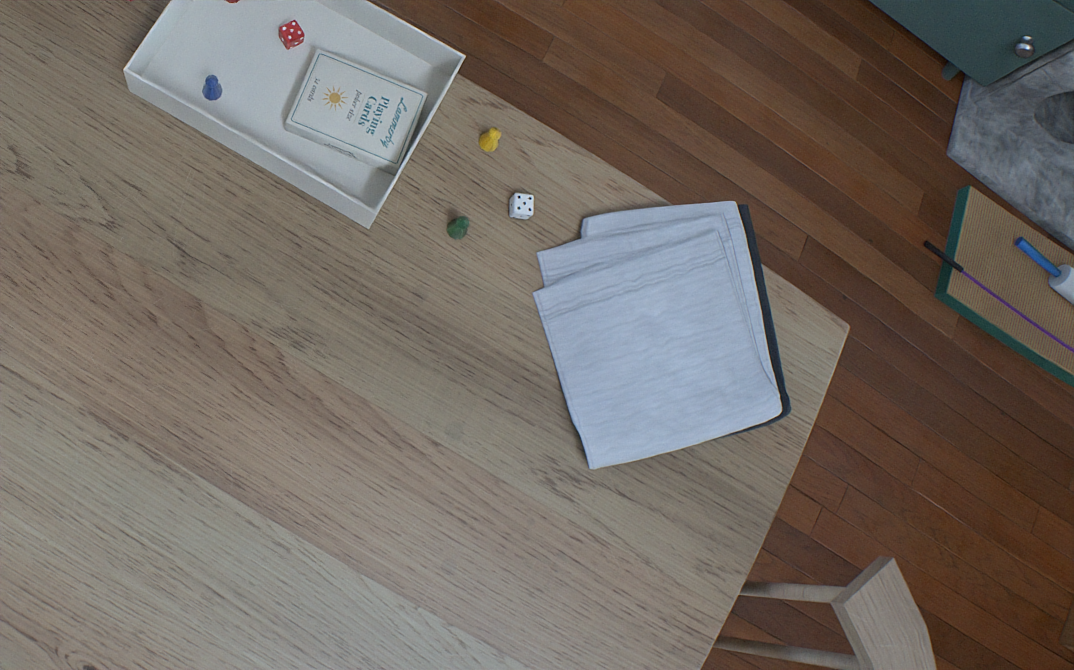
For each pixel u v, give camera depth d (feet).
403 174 2.381
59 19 2.489
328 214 2.361
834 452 4.569
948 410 4.595
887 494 4.503
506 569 2.164
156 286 2.327
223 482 2.222
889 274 4.784
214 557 2.184
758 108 5.013
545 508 2.194
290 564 2.177
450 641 2.129
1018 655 4.261
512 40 5.109
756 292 2.238
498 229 2.347
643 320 2.214
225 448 2.240
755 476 2.194
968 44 4.518
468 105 2.420
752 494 2.184
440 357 2.279
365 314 2.305
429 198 2.367
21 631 2.148
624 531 2.176
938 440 4.560
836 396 4.638
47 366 2.288
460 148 2.395
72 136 2.415
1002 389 4.610
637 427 2.145
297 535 2.192
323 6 2.479
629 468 2.210
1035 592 4.336
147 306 2.317
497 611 2.142
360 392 2.264
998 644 4.280
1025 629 4.291
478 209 2.359
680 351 2.196
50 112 2.430
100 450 2.242
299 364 2.281
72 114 2.428
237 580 2.171
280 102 2.420
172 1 2.348
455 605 2.148
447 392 2.261
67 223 2.365
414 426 2.244
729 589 2.132
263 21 2.471
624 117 5.005
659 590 2.140
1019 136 4.850
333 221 2.357
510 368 2.270
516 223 2.350
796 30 5.128
